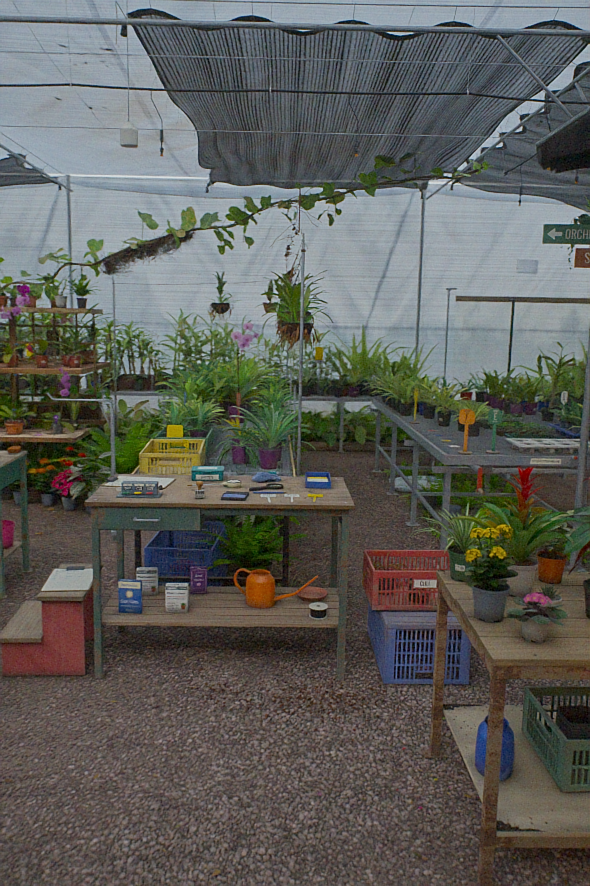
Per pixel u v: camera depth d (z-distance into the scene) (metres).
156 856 2.292
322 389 9.495
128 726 3.024
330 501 3.338
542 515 2.468
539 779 2.387
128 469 6.630
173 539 4.836
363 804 2.558
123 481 3.387
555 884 2.210
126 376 9.454
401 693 3.335
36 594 4.441
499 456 4.781
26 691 3.290
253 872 2.239
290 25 4.190
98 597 3.352
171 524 3.287
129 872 2.225
